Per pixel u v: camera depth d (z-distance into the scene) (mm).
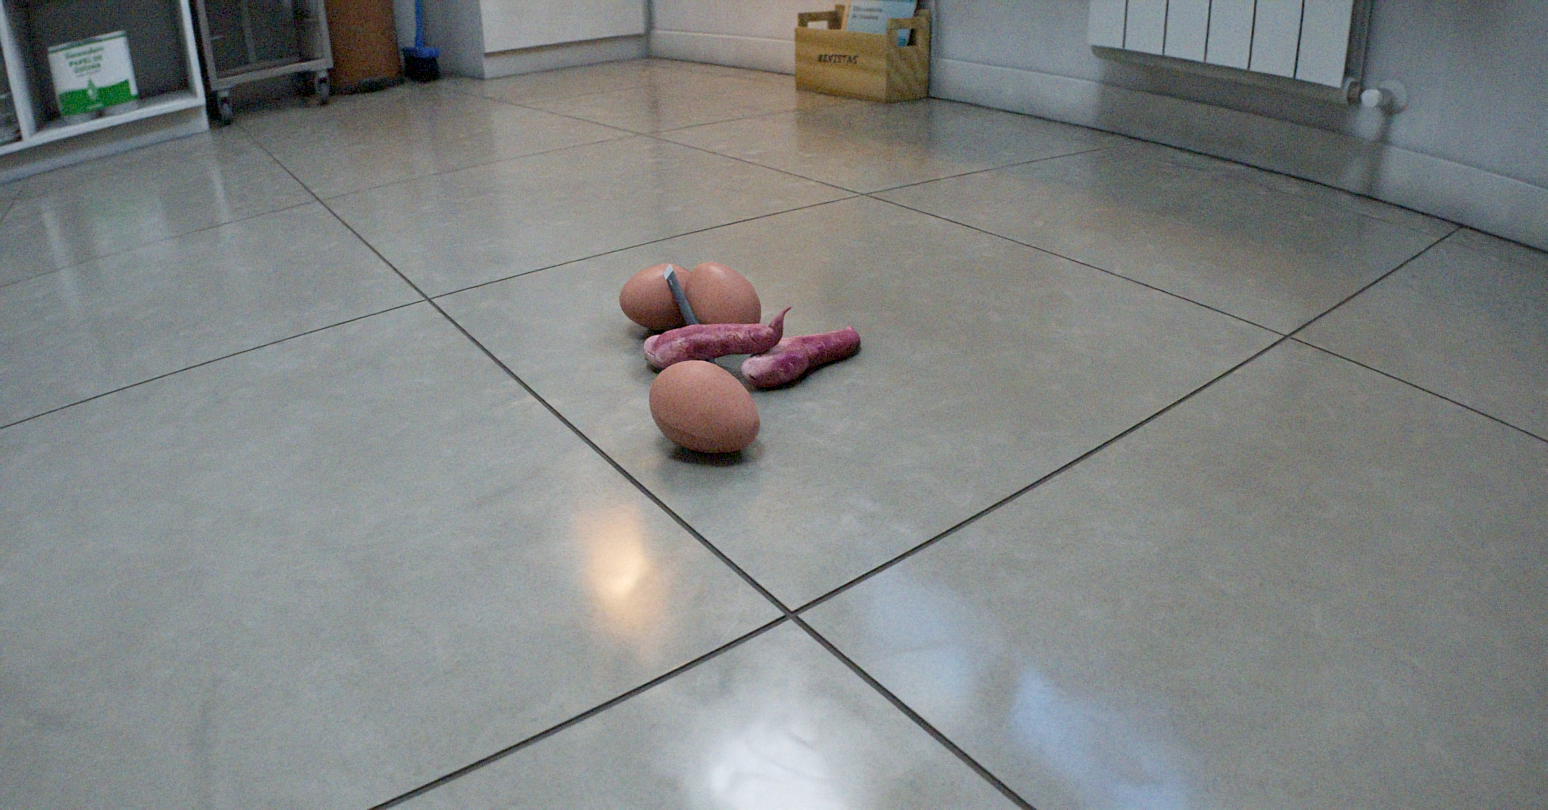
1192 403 652
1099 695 401
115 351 831
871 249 988
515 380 727
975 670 423
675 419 585
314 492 583
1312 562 474
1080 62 1634
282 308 907
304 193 1397
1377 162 1208
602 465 604
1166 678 406
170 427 675
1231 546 494
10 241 1338
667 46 2791
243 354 802
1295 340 755
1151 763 362
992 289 872
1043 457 593
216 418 686
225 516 558
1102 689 404
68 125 2059
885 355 742
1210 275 906
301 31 2575
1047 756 372
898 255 968
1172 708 389
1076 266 931
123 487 593
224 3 2540
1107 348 744
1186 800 342
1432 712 362
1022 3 1695
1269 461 574
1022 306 831
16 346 867
